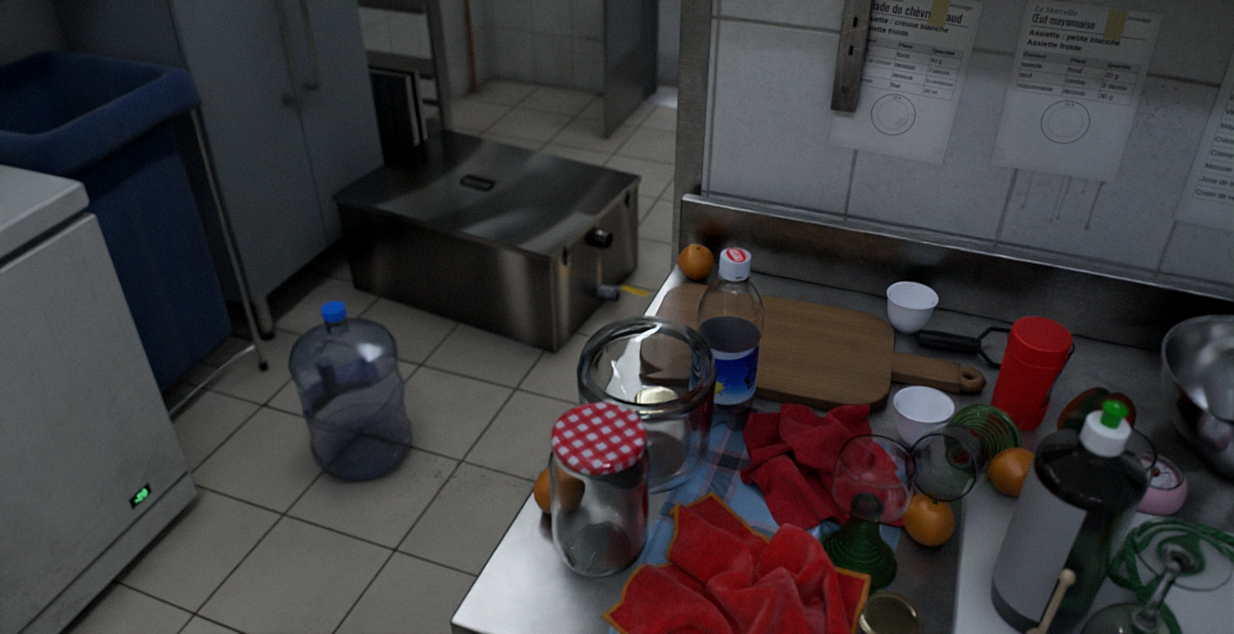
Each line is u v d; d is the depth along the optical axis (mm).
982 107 1122
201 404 2433
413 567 2000
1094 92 1065
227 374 2538
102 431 1811
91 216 1687
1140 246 1146
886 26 1108
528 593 856
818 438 968
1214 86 1015
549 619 833
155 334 2180
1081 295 1167
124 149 1980
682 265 1283
